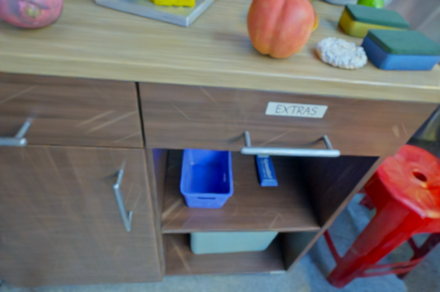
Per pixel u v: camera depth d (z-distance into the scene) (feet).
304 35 1.065
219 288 3.143
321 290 3.283
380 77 1.199
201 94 1.159
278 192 2.572
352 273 3.082
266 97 1.197
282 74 1.100
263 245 3.117
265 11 1.019
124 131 1.278
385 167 2.732
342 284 3.247
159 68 1.032
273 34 1.049
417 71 1.293
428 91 1.216
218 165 2.678
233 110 1.237
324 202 2.322
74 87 1.085
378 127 1.391
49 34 1.067
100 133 1.276
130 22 1.235
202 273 2.977
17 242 1.999
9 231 1.873
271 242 3.339
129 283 3.047
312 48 1.308
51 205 1.681
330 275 3.308
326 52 1.200
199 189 2.466
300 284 3.298
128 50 1.065
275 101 1.217
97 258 2.318
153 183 1.691
